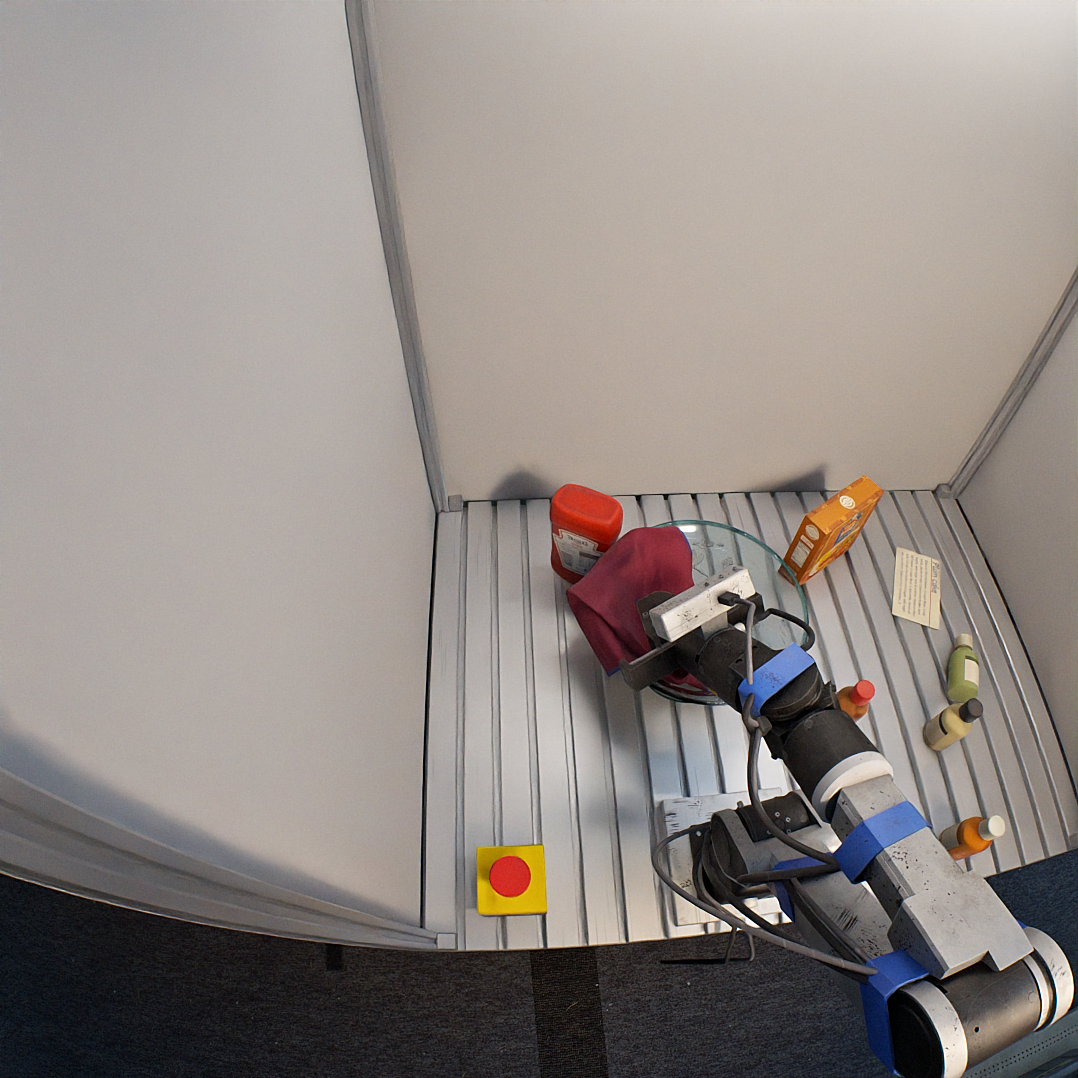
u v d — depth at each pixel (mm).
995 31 381
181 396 217
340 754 402
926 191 537
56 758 138
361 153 471
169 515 209
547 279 635
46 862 107
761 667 437
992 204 538
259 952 1275
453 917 608
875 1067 1101
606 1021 1211
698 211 573
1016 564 799
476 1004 1233
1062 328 647
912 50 415
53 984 1156
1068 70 392
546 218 577
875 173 526
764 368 744
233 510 264
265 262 292
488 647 793
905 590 836
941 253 597
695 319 683
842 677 764
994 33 383
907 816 331
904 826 326
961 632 797
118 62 143
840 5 391
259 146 268
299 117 319
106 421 169
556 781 695
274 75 273
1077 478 663
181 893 161
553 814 674
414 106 474
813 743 392
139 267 180
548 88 468
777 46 430
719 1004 1224
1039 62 395
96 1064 1055
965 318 669
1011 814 649
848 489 776
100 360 164
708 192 555
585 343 707
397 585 624
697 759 708
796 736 407
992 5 360
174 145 190
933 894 282
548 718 739
